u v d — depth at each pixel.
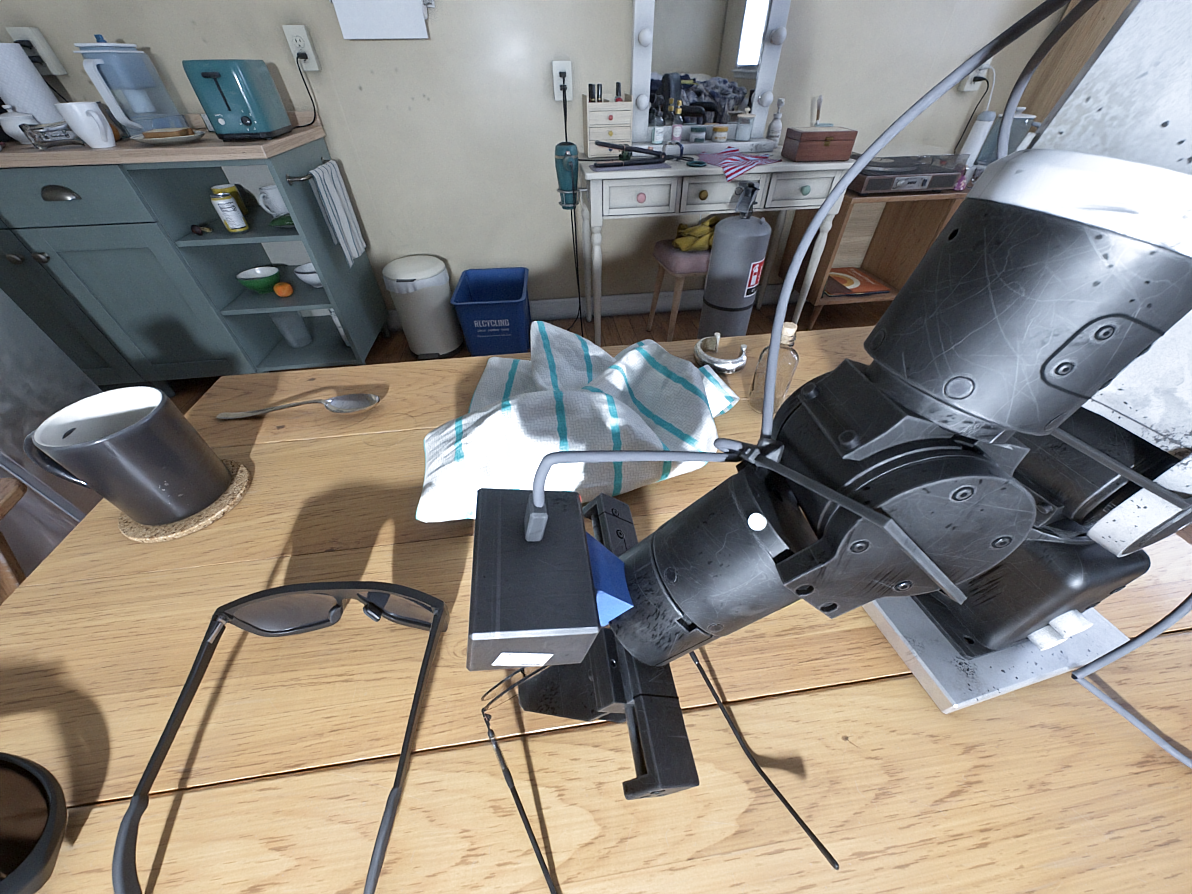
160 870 0.214
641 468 0.363
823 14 1.629
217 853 0.219
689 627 0.184
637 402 0.429
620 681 0.196
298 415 0.491
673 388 0.405
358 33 1.410
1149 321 0.098
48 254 1.377
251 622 0.282
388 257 2.002
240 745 0.253
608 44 1.605
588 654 0.219
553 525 0.177
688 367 0.403
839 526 0.135
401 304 1.825
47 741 0.256
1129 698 0.266
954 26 1.706
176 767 0.246
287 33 1.453
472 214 1.929
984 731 0.254
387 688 0.275
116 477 0.324
